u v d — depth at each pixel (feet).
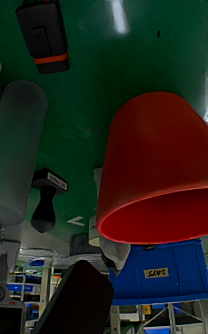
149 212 0.584
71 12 0.331
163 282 1.726
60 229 1.448
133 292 1.747
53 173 0.795
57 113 0.537
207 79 0.453
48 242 1.803
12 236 1.620
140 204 0.590
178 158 0.300
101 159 0.722
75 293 0.217
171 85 0.470
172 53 0.401
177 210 0.567
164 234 0.555
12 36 0.360
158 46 0.389
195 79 0.454
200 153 0.302
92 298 0.228
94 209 1.117
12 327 1.413
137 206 0.584
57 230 1.468
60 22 0.318
